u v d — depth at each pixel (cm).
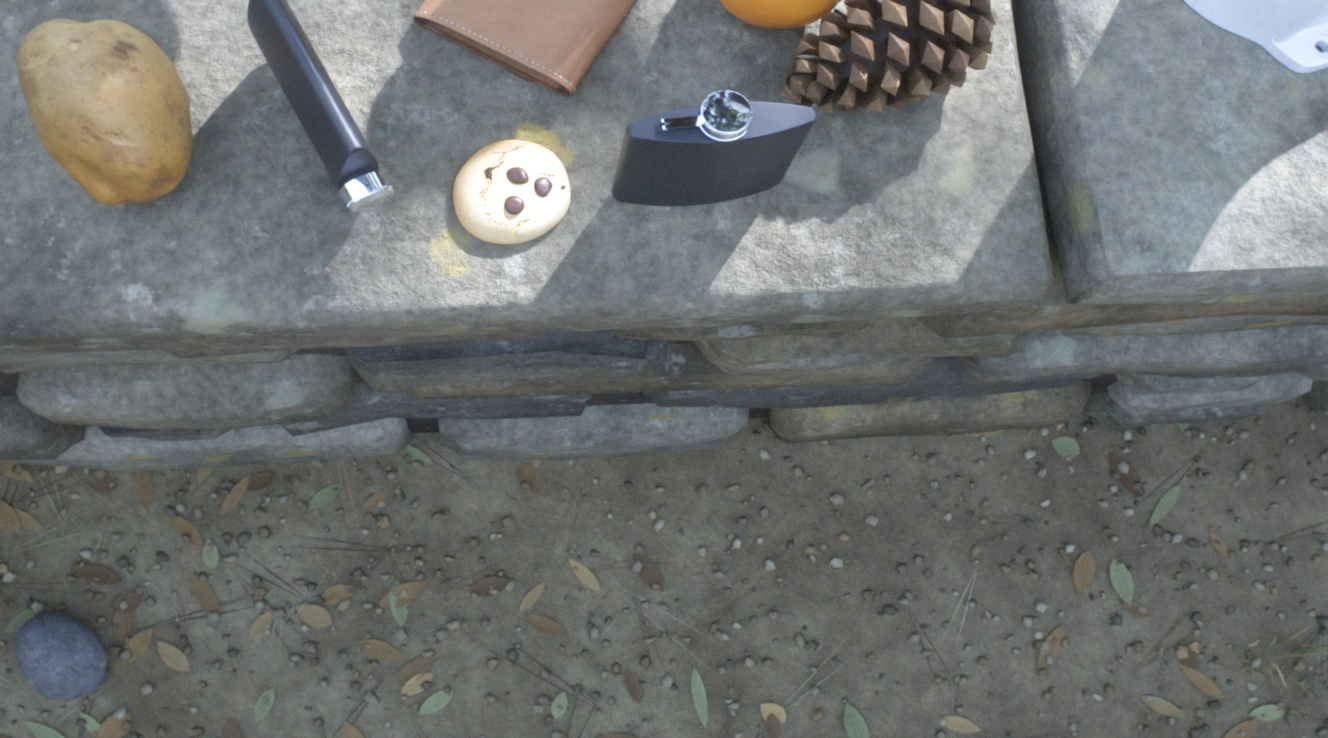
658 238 90.5
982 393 144.1
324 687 146.8
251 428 144.1
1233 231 94.2
